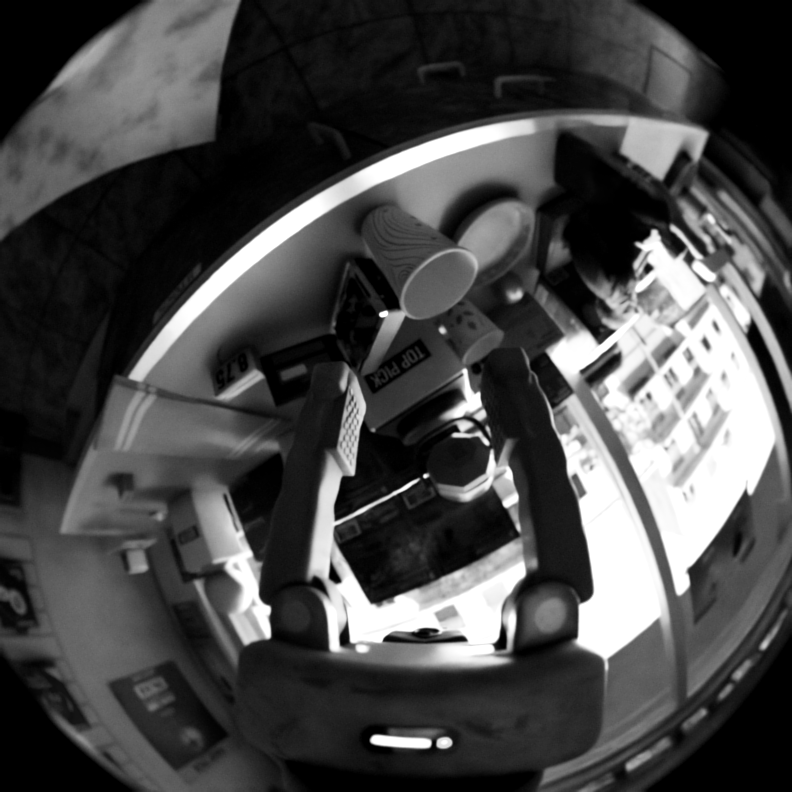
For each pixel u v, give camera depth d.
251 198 0.255
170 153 0.291
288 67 0.247
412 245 0.192
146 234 0.416
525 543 0.069
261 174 0.277
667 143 0.173
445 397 0.378
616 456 0.568
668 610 0.348
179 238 0.305
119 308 0.338
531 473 0.073
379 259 0.225
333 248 0.250
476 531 0.493
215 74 0.100
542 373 0.510
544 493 0.067
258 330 0.292
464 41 0.250
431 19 0.179
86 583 0.424
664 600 0.375
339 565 0.560
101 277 0.396
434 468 0.385
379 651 0.051
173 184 0.363
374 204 0.223
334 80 0.322
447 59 0.313
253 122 0.345
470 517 0.504
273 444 0.585
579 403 0.636
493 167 0.224
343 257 0.267
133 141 0.110
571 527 0.058
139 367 0.219
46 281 0.245
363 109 0.279
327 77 0.308
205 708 0.453
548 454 0.075
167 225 0.373
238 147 0.384
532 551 0.061
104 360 0.302
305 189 0.220
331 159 0.230
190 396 0.311
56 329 0.357
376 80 0.352
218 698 0.559
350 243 0.254
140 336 0.253
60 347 0.402
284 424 0.515
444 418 0.404
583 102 0.180
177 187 0.377
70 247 0.258
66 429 0.456
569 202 0.293
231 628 0.717
